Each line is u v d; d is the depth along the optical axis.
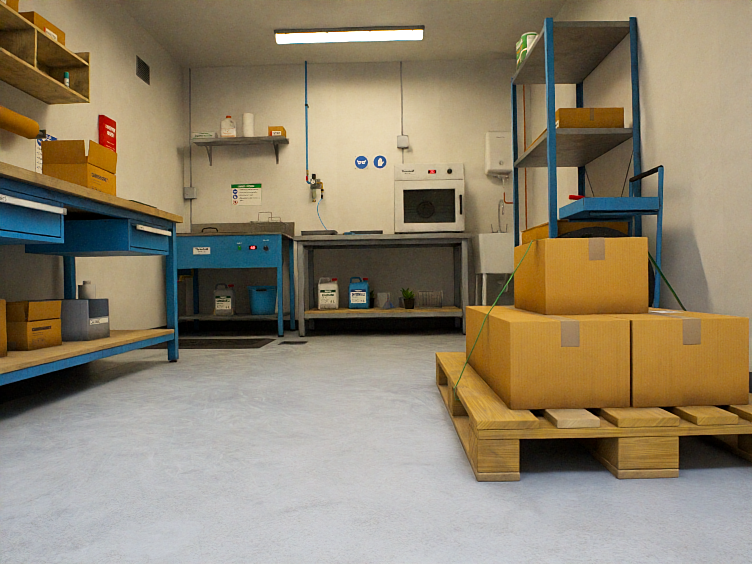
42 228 1.992
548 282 1.555
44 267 3.116
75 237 2.675
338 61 5.218
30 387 2.463
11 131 2.716
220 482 1.268
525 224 5.225
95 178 2.570
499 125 5.220
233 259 4.639
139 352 3.718
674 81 2.546
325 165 5.269
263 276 5.297
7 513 1.086
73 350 2.220
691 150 2.418
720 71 2.176
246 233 4.623
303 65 5.262
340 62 5.244
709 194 2.285
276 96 5.273
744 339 1.328
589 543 0.942
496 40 4.791
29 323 2.227
